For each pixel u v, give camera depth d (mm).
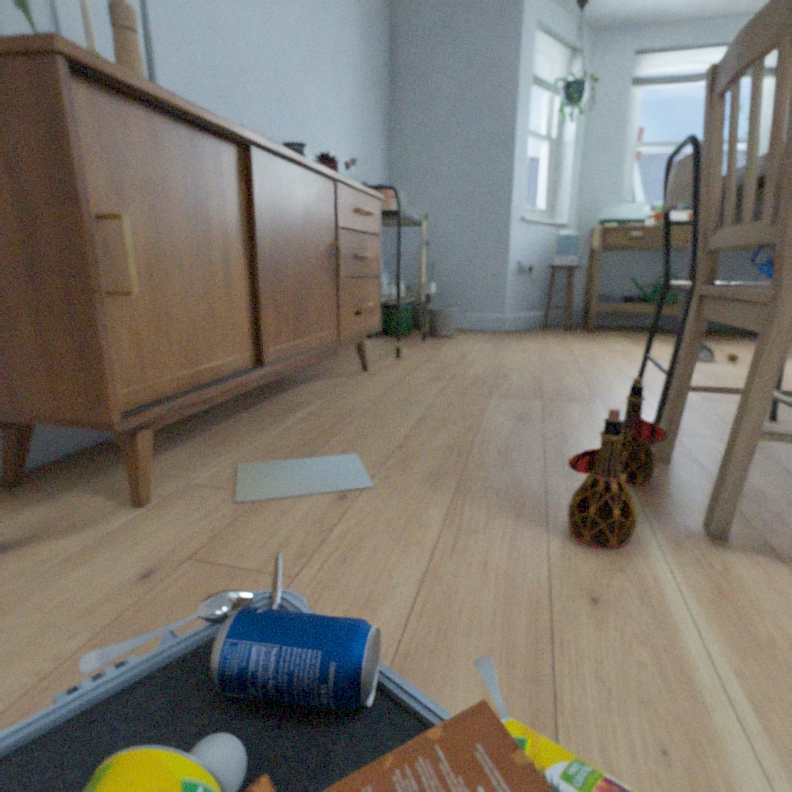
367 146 3277
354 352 2846
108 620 681
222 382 1170
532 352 2947
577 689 580
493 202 3664
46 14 1153
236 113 1866
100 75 791
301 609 470
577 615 706
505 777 211
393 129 3702
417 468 1220
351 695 348
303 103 2372
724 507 905
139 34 1406
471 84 3503
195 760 266
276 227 1366
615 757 500
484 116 3534
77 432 1282
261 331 1337
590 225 4267
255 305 1334
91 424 875
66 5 1197
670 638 663
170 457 1261
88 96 803
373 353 2823
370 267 2154
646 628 681
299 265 1518
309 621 376
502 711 365
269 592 498
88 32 1107
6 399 908
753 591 765
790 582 789
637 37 3860
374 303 2247
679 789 472
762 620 702
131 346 926
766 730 535
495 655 630
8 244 821
